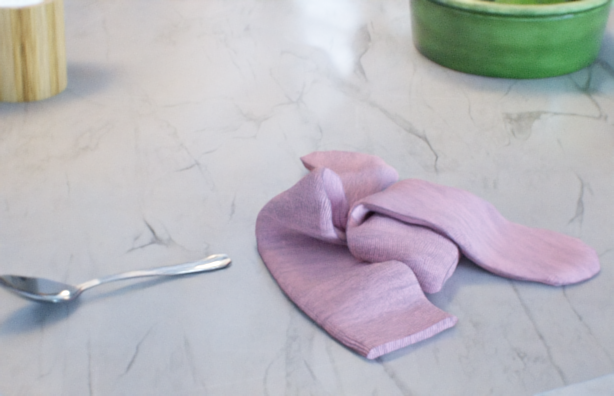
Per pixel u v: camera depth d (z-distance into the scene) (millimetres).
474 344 1088
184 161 1344
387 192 1209
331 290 1119
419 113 1455
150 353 1065
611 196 1307
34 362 1050
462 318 1119
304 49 1596
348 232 1169
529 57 1523
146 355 1062
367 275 1122
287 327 1101
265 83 1510
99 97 1467
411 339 1080
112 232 1222
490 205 1235
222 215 1254
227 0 1726
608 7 1552
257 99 1474
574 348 1087
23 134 1385
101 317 1106
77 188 1291
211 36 1622
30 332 1085
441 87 1514
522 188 1316
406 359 1068
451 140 1401
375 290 1112
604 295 1155
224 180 1313
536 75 1536
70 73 1519
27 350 1064
